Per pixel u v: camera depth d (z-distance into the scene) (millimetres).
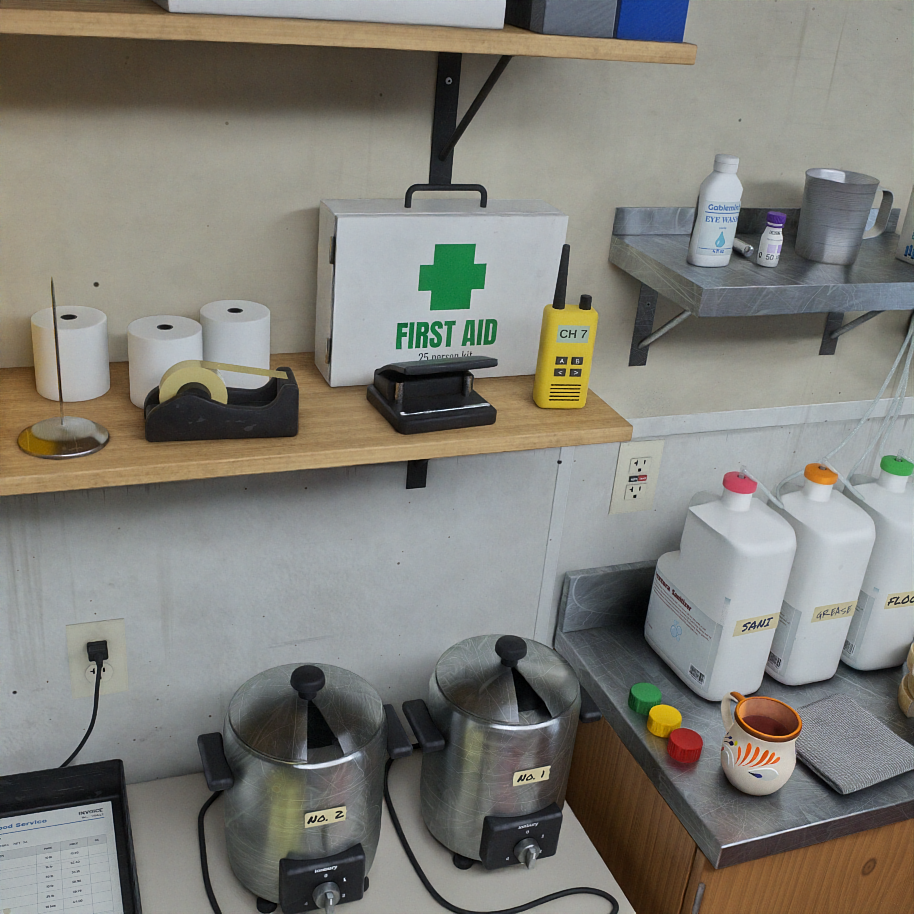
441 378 1195
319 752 1246
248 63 1163
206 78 1155
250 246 1252
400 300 1221
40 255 1175
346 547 1481
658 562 1598
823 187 1337
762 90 1394
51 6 863
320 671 1292
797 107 1423
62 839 1390
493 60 1255
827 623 1533
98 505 1327
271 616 1488
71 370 1133
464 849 1414
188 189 1200
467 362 1143
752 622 1475
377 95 1226
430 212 1203
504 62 1095
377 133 1246
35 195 1146
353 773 1256
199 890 1360
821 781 1401
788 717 1369
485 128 1288
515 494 1541
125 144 1156
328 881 1295
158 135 1163
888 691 1587
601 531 1627
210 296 1262
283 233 1259
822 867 1427
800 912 1457
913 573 1552
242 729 1260
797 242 1397
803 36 1380
